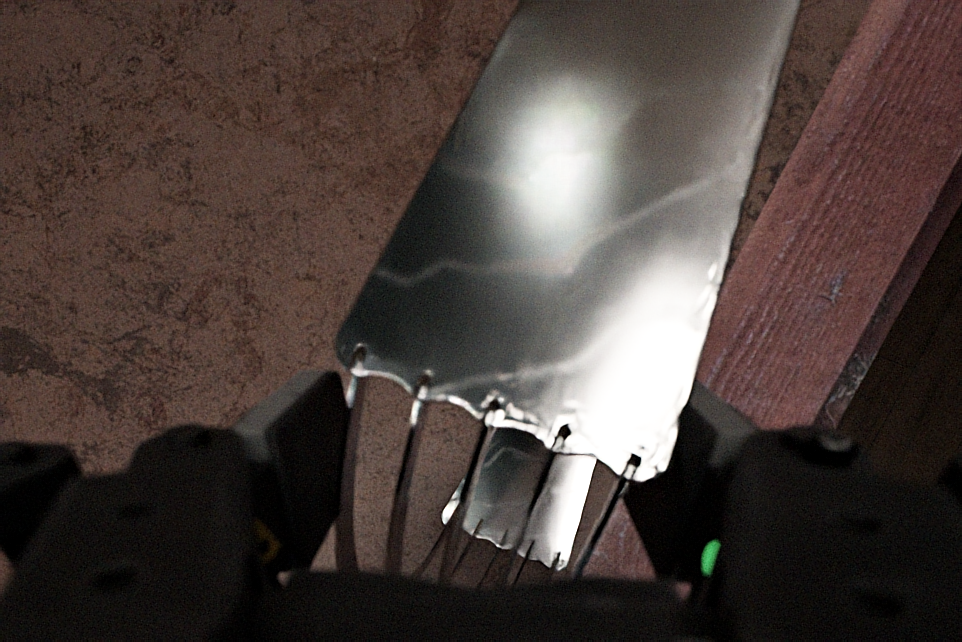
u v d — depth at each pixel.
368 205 0.203
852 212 0.180
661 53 0.068
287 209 0.207
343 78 0.203
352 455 0.087
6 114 0.224
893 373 0.851
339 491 0.089
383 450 0.203
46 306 0.223
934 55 0.176
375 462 0.204
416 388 0.075
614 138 0.070
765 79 0.067
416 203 0.074
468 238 0.073
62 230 0.221
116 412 0.219
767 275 0.184
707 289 0.069
